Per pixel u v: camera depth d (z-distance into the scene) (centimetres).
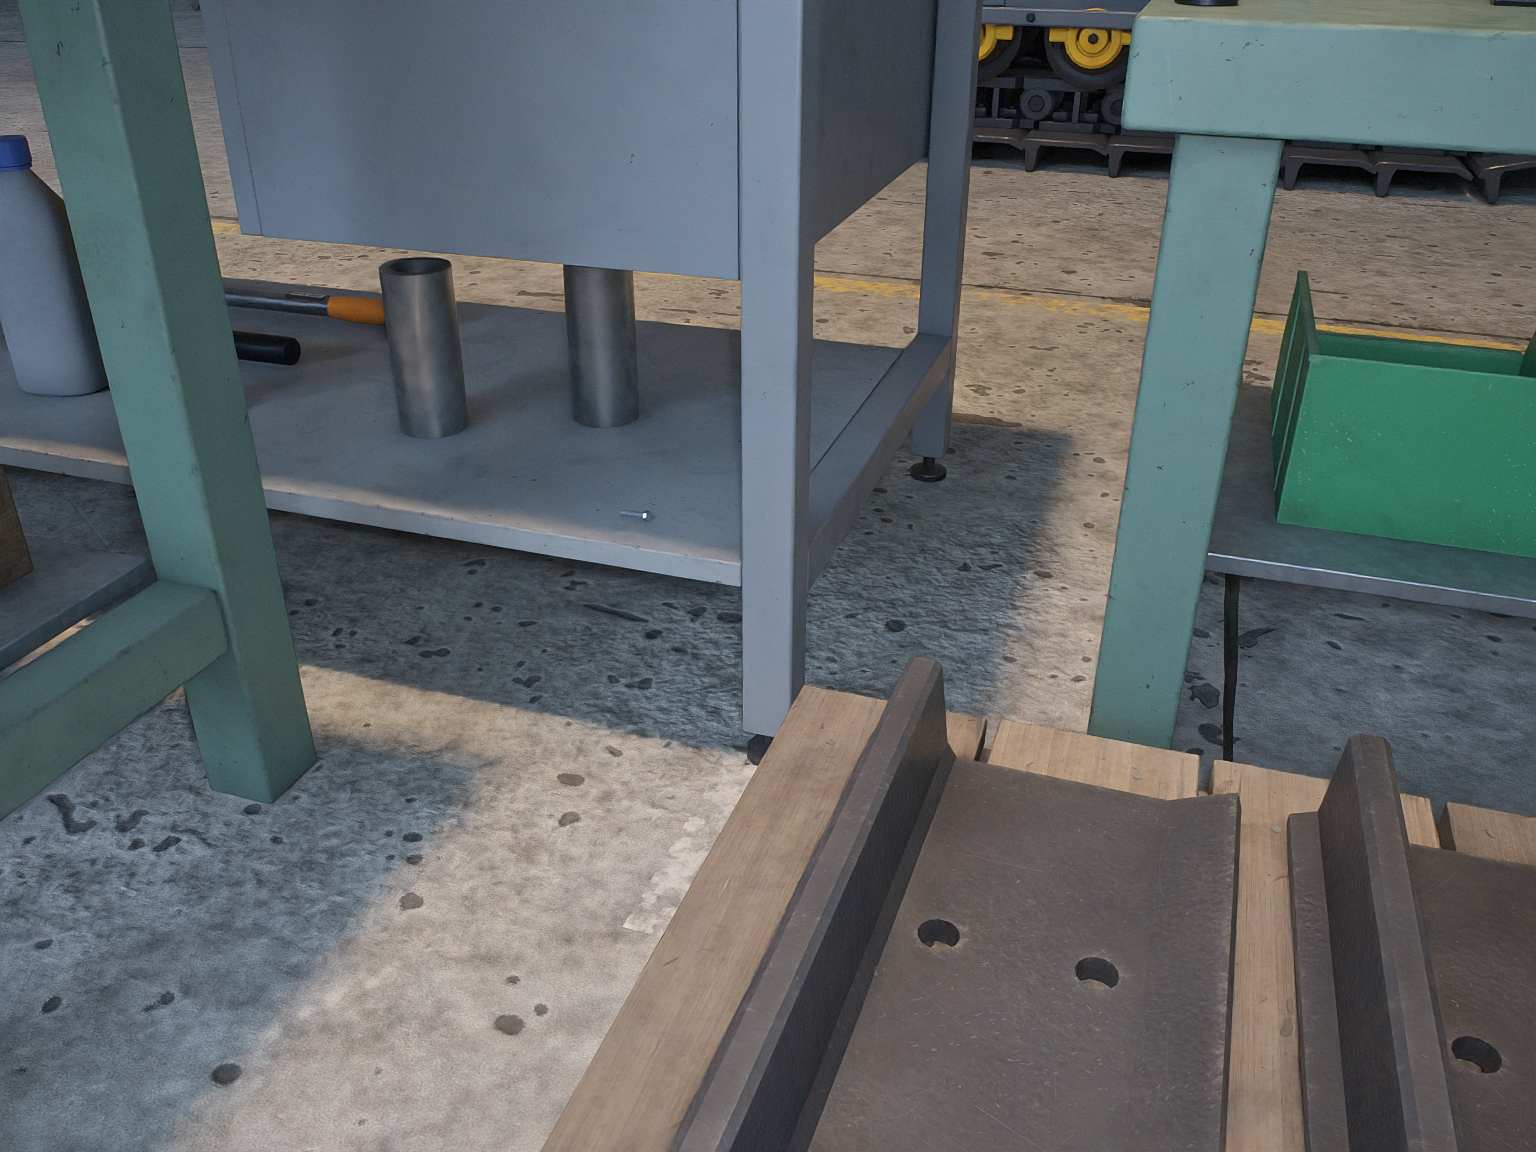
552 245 94.4
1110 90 313.9
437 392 113.2
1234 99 68.9
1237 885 66.0
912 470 151.9
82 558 89.0
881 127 114.3
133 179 75.2
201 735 96.1
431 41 90.1
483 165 93.2
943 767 74.8
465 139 92.7
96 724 79.6
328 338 140.5
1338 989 58.6
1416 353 111.9
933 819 71.6
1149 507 84.0
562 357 134.9
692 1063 58.6
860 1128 53.6
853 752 79.8
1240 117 69.2
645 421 118.9
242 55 95.5
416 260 112.5
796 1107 52.5
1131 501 84.2
